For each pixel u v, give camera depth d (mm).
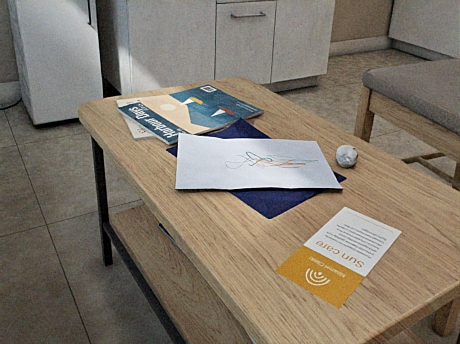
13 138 1950
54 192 1606
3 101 2269
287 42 2400
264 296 590
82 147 1907
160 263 1077
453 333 1138
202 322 930
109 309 1156
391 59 3285
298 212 758
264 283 610
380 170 895
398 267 650
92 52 2013
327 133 1034
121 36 2052
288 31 2377
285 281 615
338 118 2298
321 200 792
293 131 1035
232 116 1062
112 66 2256
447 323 1110
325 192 815
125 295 1200
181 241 696
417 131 1131
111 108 1104
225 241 683
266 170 865
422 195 821
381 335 554
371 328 552
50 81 1967
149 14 1968
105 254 1276
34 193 1595
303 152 943
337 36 3252
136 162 880
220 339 895
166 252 1112
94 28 1980
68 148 1894
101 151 1157
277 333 539
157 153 915
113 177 1711
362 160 928
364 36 3388
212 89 1206
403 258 667
